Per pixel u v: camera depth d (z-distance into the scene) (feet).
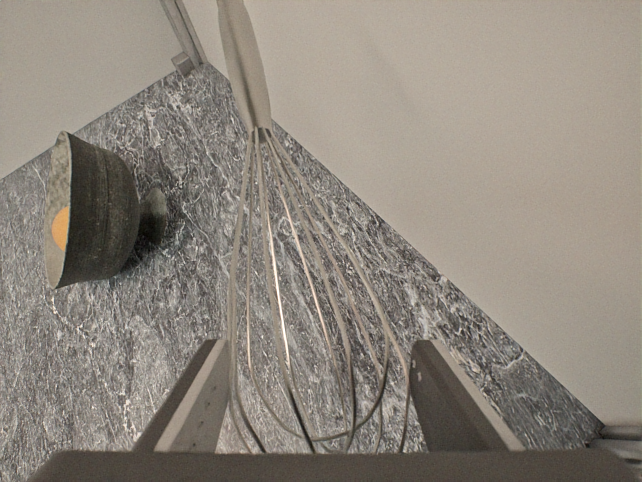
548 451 0.182
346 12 0.952
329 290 0.346
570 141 0.672
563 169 0.723
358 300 1.490
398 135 1.124
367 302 1.482
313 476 0.170
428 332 1.400
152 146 2.023
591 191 0.702
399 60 0.909
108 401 1.427
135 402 1.414
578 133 0.649
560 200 0.778
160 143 2.025
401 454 0.182
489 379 1.300
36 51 1.762
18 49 1.708
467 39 0.713
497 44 0.668
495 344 1.350
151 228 1.645
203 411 0.301
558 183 0.754
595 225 0.743
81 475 0.167
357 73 1.090
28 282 1.723
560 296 0.976
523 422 1.227
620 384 0.993
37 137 2.041
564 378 1.222
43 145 2.092
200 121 2.064
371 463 0.177
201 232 1.728
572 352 1.090
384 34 0.892
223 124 2.030
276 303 1.527
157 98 2.201
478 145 0.875
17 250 1.818
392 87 1.000
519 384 1.281
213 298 1.571
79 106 2.076
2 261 1.799
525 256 0.993
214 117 2.064
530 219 0.889
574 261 0.855
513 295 1.164
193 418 0.275
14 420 1.436
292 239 1.652
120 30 1.942
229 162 1.900
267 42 1.445
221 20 0.629
